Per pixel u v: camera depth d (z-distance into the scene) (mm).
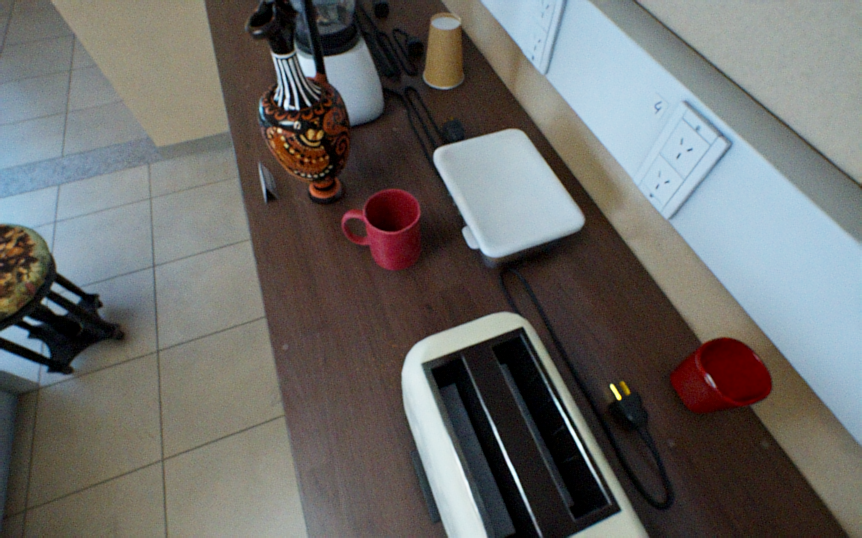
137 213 1841
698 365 478
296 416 523
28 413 1394
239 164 749
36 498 1266
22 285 1121
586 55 547
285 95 534
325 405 531
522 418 341
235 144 775
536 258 652
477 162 652
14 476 1296
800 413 480
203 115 1907
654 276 639
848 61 343
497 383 355
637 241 650
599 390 546
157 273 1683
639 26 487
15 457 1324
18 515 1242
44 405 1409
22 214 1829
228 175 1968
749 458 505
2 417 1345
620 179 644
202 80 1781
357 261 645
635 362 567
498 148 669
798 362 402
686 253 566
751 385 493
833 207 346
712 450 510
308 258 646
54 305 1603
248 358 1505
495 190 622
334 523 464
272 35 464
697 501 481
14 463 1315
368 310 601
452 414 407
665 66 446
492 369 362
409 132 799
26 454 1329
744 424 526
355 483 485
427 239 668
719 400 464
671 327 594
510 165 650
